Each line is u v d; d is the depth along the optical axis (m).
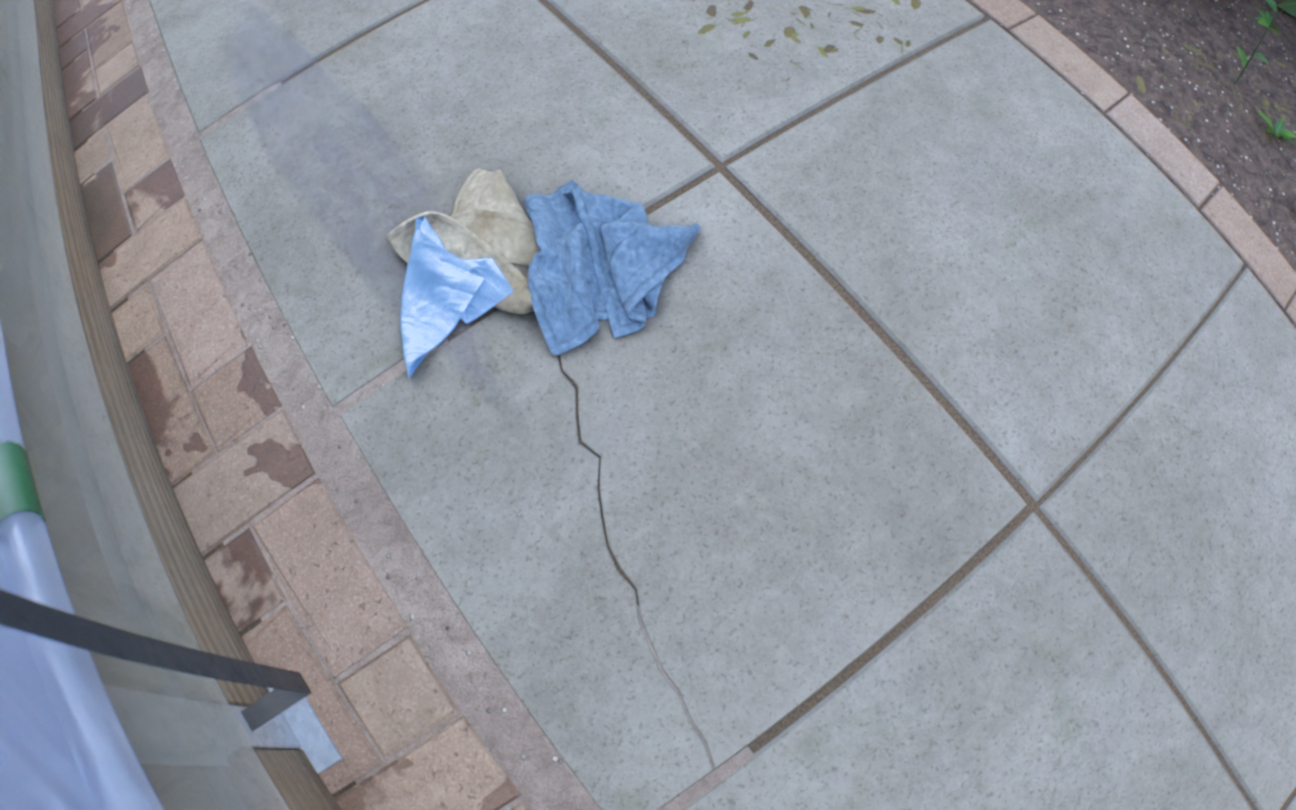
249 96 1.160
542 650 0.824
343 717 0.792
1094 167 1.069
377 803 0.754
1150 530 0.854
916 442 0.907
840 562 0.855
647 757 0.778
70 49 1.283
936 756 0.767
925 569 0.848
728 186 1.052
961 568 0.852
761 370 0.946
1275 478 0.868
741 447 0.909
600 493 0.892
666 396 0.936
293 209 1.061
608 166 1.070
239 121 1.139
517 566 0.861
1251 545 0.835
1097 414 0.915
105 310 0.976
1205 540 0.844
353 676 0.811
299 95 1.152
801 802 0.755
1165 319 0.967
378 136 1.107
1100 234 1.021
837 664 0.811
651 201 1.047
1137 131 1.102
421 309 0.979
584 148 1.084
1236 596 0.811
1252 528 0.844
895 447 0.905
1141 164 1.074
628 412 0.929
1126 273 0.995
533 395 0.940
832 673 0.807
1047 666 0.798
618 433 0.919
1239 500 0.861
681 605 0.841
